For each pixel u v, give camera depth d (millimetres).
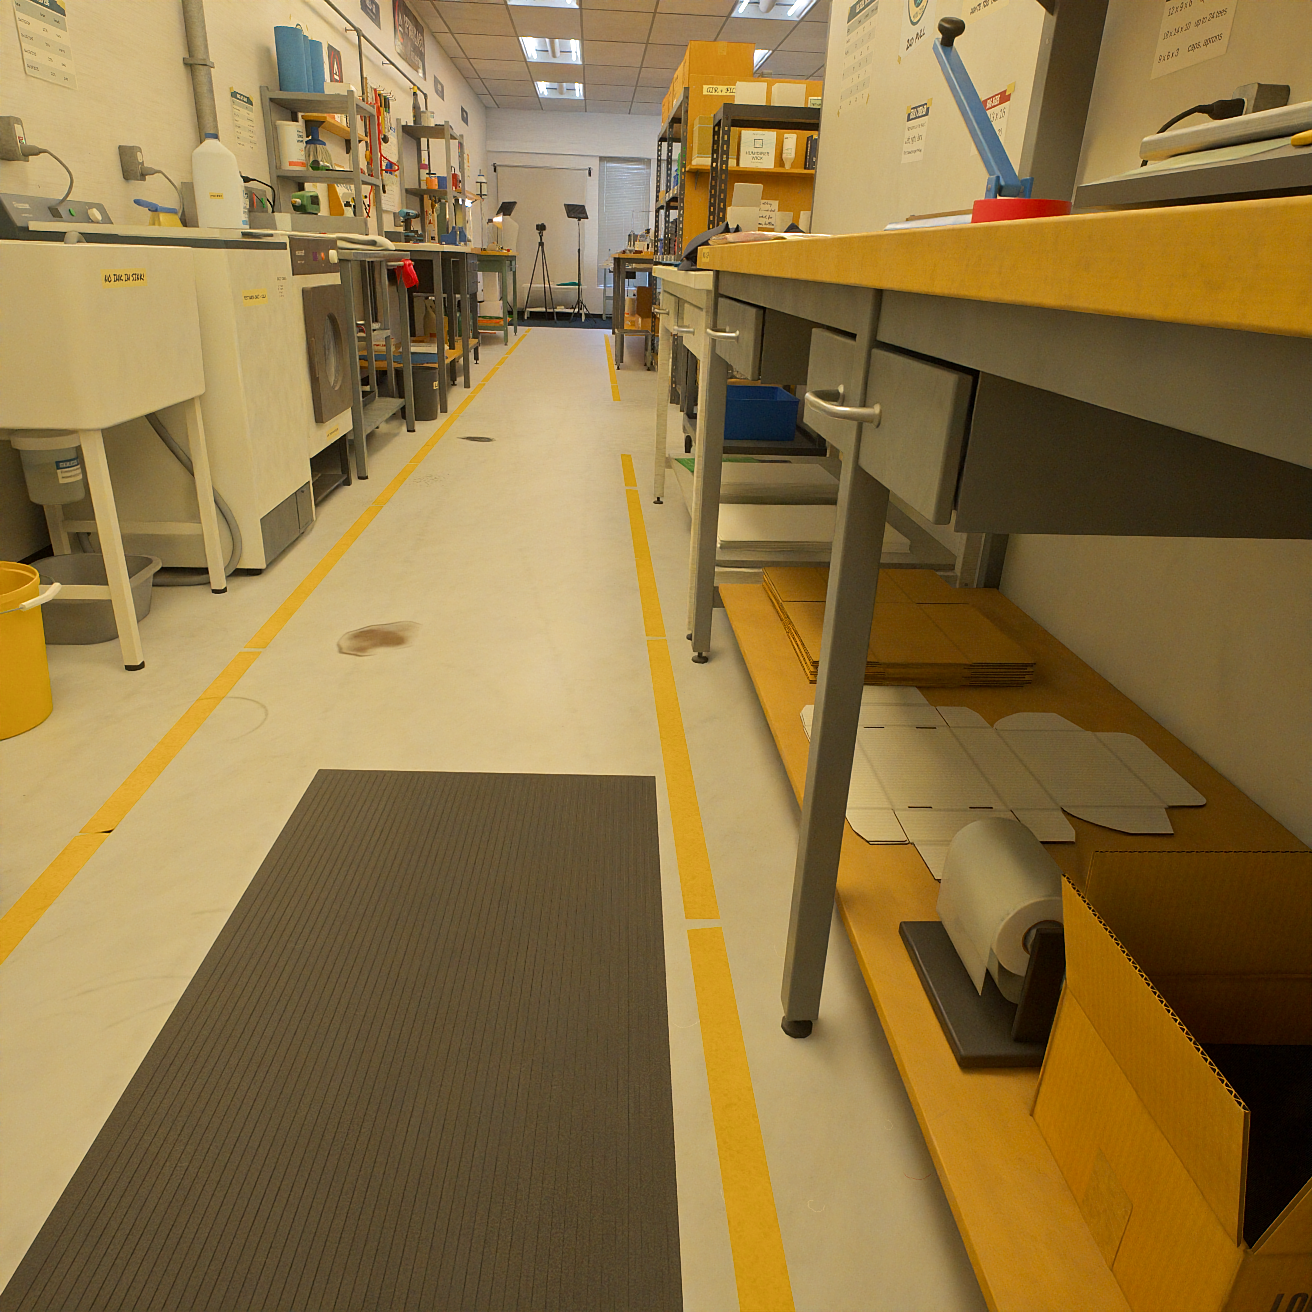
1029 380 541
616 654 2242
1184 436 665
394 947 1270
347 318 3589
